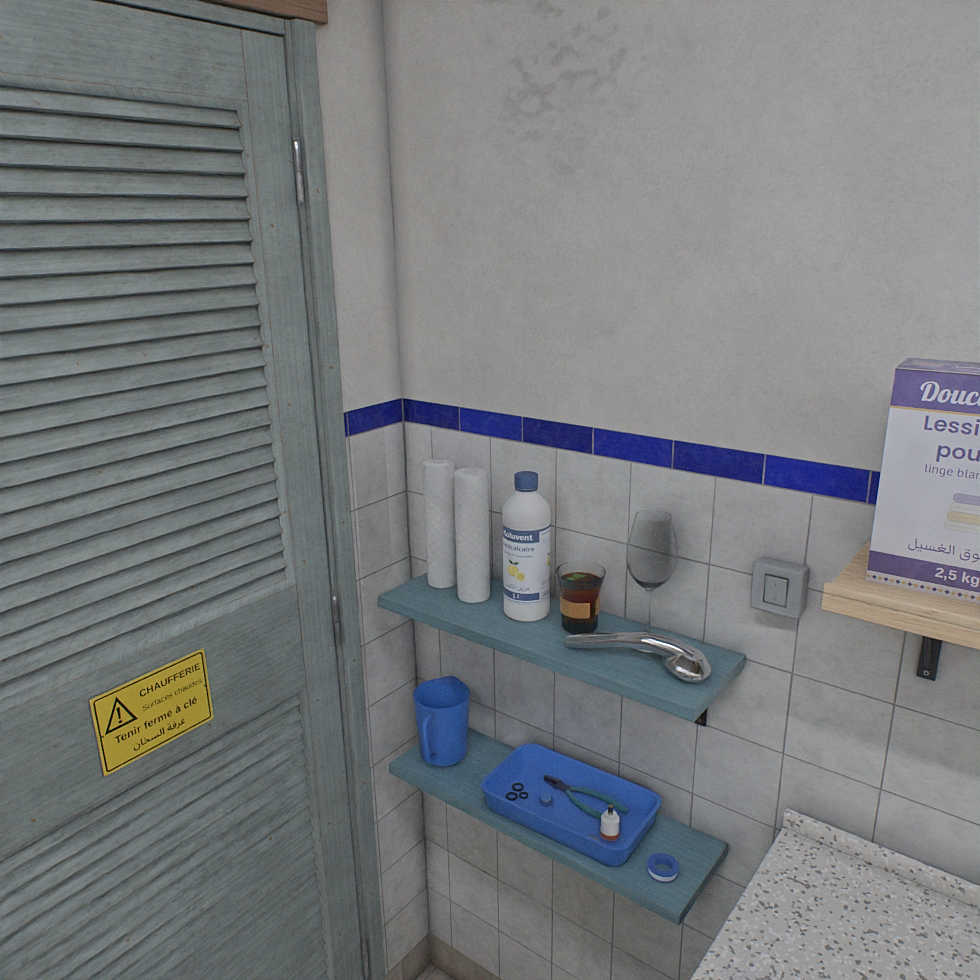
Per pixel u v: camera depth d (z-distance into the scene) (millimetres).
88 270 1136
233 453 1394
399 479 1708
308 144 1356
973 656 1126
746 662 1344
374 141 1492
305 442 1489
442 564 1582
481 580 1525
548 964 1853
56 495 1159
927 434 950
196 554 1365
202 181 1256
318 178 1385
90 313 1153
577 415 1421
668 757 1494
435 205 1491
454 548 1586
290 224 1378
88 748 1258
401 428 1685
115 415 1208
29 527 1137
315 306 1441
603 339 1351
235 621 1437
